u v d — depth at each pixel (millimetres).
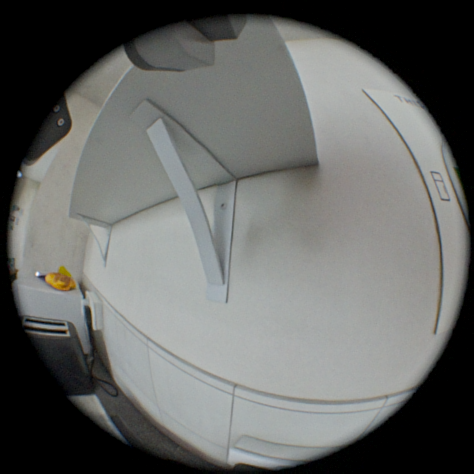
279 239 129
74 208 227
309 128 84
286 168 136
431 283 54
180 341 157
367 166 100
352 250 99
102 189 170
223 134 100
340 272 100
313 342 97
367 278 89
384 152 90
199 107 74
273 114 78
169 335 167
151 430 122
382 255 85
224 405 104
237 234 150
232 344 128
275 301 120
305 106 66
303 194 127
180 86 56
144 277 215
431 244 59
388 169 88
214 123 89
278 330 113
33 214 302
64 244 525
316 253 113
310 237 117
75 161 520
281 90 58
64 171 464
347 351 81
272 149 113
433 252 57
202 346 142
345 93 115
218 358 130
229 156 126
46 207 389
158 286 193
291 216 128
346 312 91
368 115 98
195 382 127
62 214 504
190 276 168
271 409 84
